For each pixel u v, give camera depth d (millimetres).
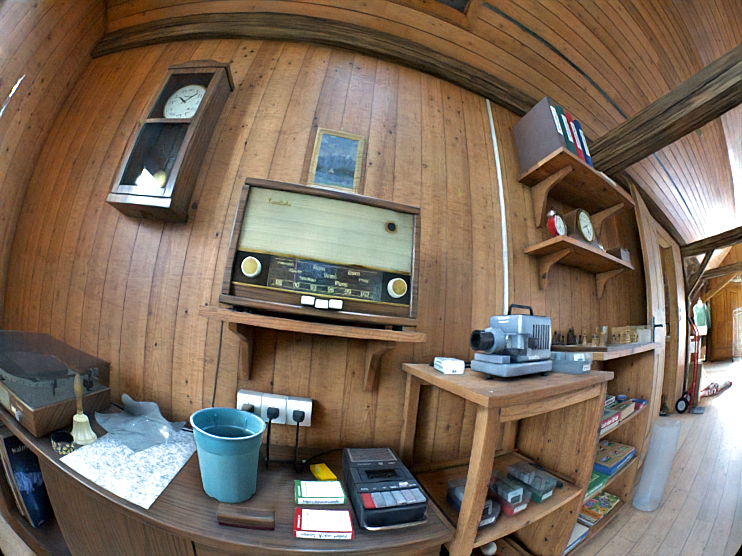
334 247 598
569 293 1081
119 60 715
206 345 687
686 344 1772
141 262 666
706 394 1323
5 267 395
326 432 728
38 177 526
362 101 967
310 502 424
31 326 451
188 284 701
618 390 937
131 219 673
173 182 614
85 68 640
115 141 682
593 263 1011
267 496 419
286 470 544
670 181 1523
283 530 327
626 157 1016
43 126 497
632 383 860
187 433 575
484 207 1016
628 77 984
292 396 720
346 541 325
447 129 1047
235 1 827
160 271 681
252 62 885
